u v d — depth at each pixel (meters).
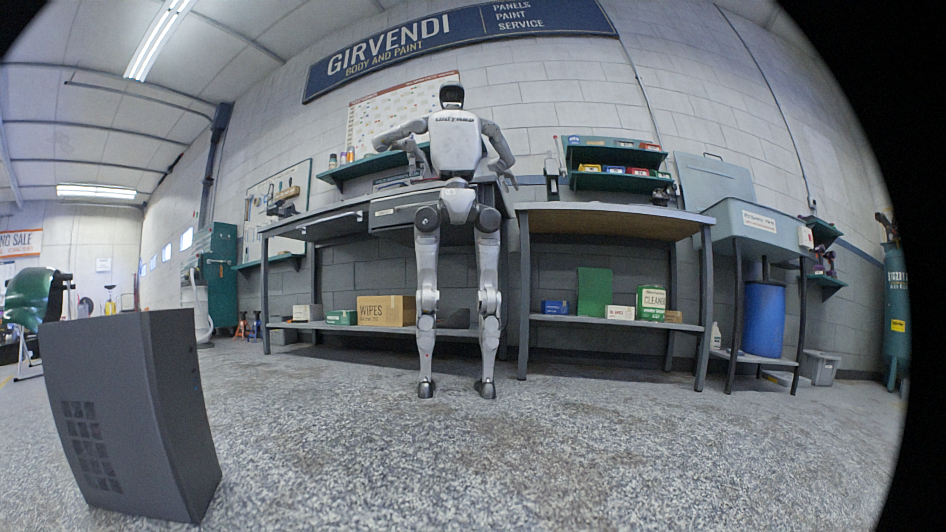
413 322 1.522
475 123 0.838
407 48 1.537
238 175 2.682
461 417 0.836
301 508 0.415
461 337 1.795
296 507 0.416
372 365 1.545
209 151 2.882
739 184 0.745
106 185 3.319
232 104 2.748
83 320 0.222
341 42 1.835
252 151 2.533
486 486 0.491
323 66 1.909
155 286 4.408
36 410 0.414
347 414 0.857
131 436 0.268
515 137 1.434
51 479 0.215
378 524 0.393
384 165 1.776
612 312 1.042
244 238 2.650
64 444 0.210
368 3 1.454
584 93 1.151
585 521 0.351
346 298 2.146
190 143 3.398
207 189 3.051
